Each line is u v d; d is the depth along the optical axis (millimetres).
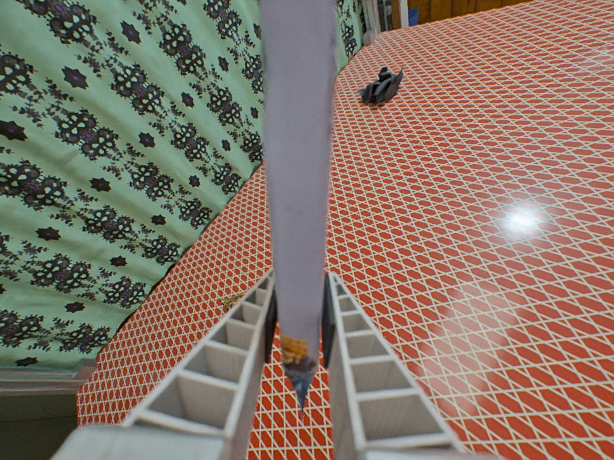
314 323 78
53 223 513
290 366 89
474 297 359
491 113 523
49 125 457
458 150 509
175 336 579
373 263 457
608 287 303
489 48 636
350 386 55
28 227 487
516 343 313
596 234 336
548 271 337
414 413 56
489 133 498
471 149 497
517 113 494
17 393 533
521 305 331
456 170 486
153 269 702
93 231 573
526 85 522
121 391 561
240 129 733
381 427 58
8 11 380
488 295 353
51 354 589
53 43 425
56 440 1237
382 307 408
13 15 385
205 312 578
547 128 449
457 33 736
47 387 578
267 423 391
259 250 610
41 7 402
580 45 516
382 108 700
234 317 77
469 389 309
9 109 414
